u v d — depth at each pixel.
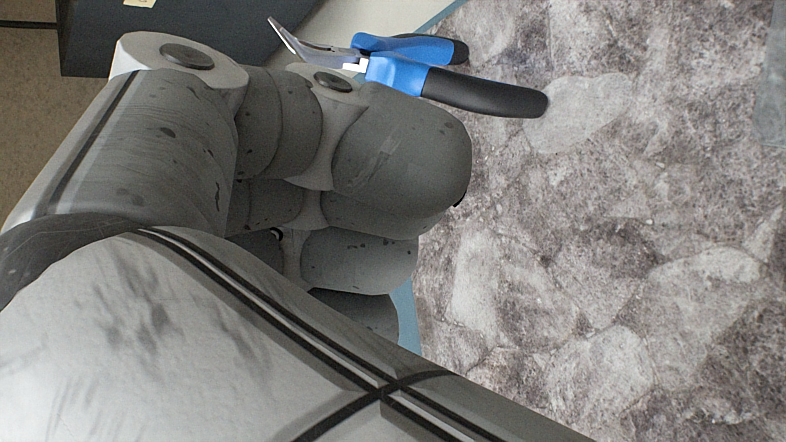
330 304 0.140
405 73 0.271
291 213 0.117
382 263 0.133
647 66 0.253
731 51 0.224
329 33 0.491
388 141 0.096
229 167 0.070
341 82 0.100
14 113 0.571
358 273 0.134
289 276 0.136
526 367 0.319
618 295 0.270
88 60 0.524
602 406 0.280
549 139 0.299
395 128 0.097
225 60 0.087
